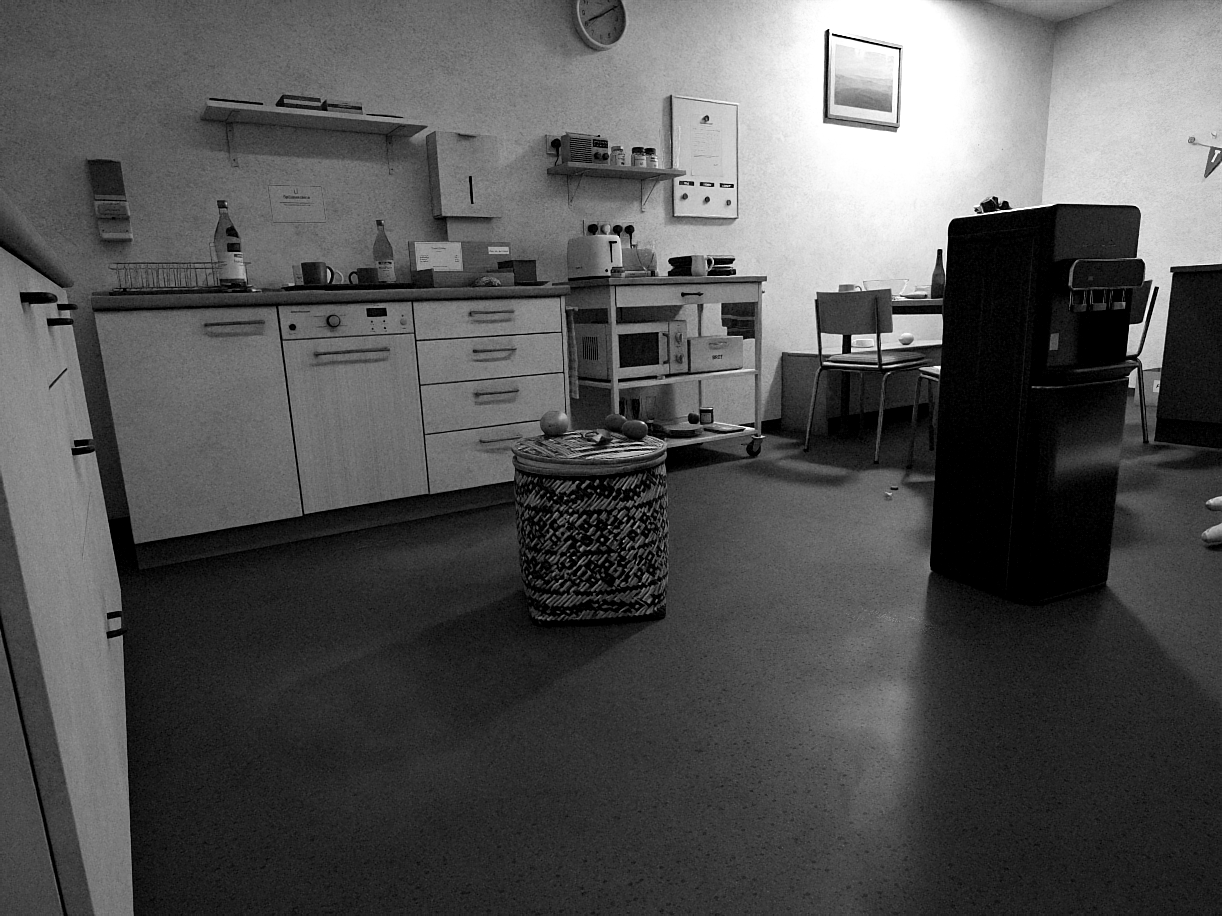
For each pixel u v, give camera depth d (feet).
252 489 8.343
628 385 11.034
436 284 9.664
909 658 5.495
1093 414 6.141
